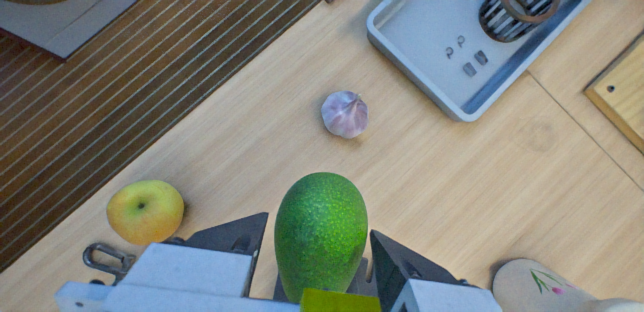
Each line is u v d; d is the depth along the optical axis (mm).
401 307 126
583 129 342
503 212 331
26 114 1204
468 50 340
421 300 114
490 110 339
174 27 1246
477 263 326
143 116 1214
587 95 341
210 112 333
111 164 1196
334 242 160
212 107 333
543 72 344
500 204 331
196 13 1253
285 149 331
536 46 323
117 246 319
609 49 348
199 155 329
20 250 1162
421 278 129
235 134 331
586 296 239
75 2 1069
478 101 332
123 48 1234
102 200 323
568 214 332
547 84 343
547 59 346
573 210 332
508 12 301
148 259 103
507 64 340
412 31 341
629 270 328
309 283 164
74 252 318
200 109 333
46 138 1198
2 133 1196
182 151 328
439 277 134
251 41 1248
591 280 327
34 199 1179
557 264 327
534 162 336
